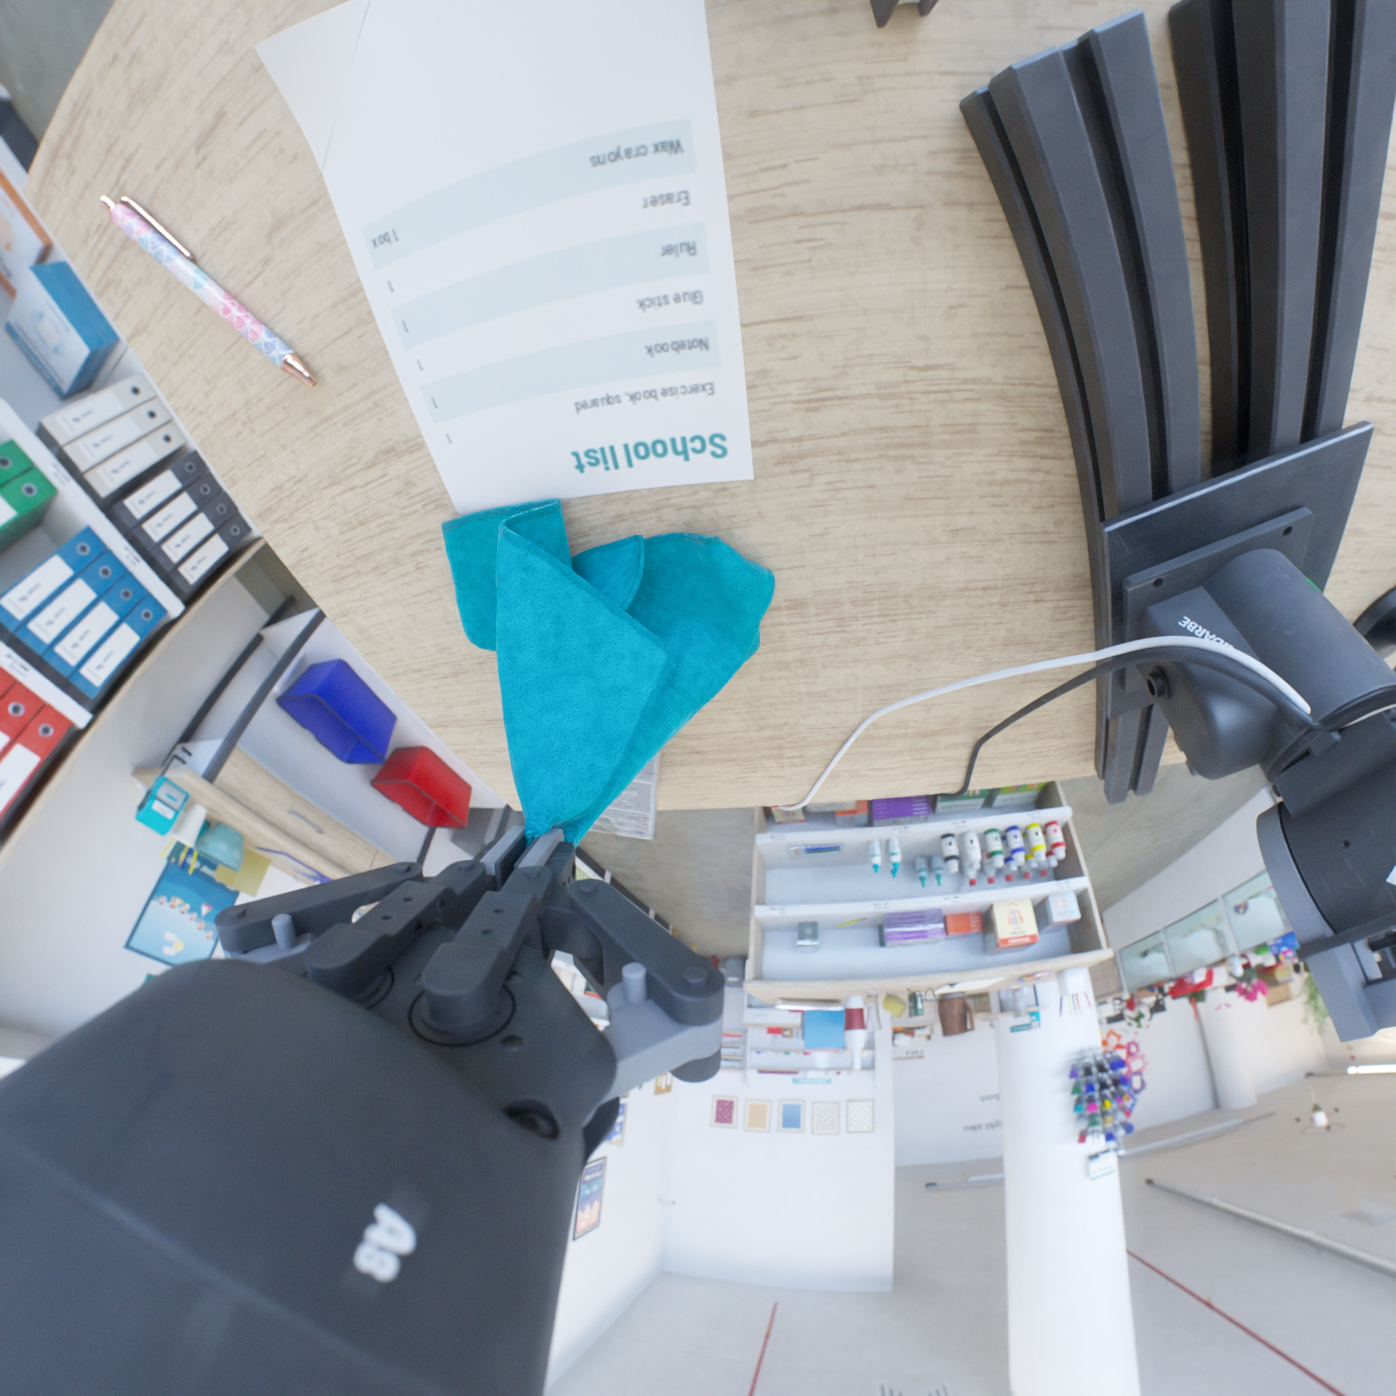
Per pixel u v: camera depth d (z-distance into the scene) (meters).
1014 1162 2.382
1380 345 0.082
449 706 0.340
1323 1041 5.913
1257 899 2.337
